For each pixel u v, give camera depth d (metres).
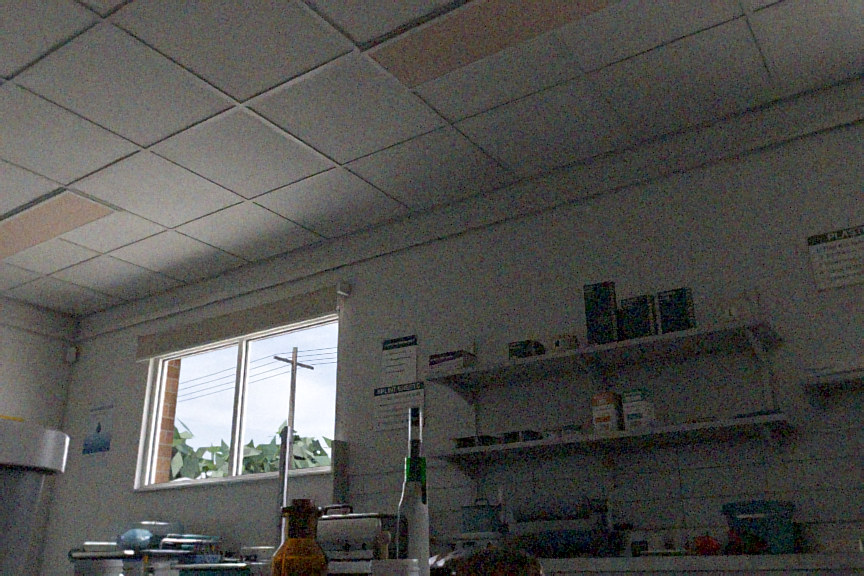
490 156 3.389
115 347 5.118
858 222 2.713
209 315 4.646
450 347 3.562
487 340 3.458
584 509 2.646
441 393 3.516
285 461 1.004
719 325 2.616
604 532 2.596
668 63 2.772
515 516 2.769
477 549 0.762
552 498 2.718
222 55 2.700
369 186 3.630
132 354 4.984
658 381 2.958
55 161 3.386
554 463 3.105
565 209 3.424
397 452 3.560
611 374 3.075
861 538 2.418
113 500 4.657
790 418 2.655
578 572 2.331
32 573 4.841
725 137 3.092
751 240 2.911
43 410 5.119
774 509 2.364
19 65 2.739
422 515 0.639
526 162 3.443
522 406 3.261
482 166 3.474
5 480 0.323
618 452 2.968
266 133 3.190
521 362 3.013
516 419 3.259
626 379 3.033
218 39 2.618
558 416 3.153
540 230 3.467
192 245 4.284
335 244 4.200
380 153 3.342
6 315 5.040
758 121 3.032
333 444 3.687
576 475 3.037
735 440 2.738
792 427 2.550
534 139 3.258
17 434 0.324
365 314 3.924
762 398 2.726
